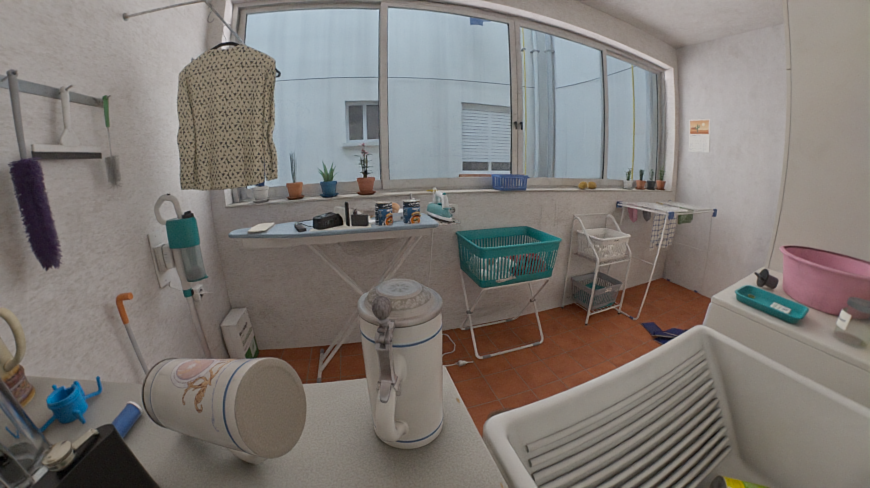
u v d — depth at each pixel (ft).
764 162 5.027
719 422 1.189
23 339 0.603
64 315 1.412
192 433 0.549
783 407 0.895
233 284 5.236
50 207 1.221
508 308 7.151
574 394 1.225
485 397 4.569
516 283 5.447
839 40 1.273
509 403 4.382
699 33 5.581
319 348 5.948
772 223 4.968
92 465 0.353
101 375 1.688
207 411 0.522
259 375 0.616
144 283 2.666
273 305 5.566
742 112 5.393
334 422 0.973
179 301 3.432
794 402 0.843
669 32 6.104
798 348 1.204
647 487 0.968
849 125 1.388
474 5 5.454
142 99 2.543
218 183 3.369
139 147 2.607
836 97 1.452
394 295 0.802
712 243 6.931
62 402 0.589
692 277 7.691
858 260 1.356
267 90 3.284
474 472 0.767
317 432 0.913
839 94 1.417
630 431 1.132
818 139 1.727
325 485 0.697
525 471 0.852
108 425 0.448
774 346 1.396
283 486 0.666
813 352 1.092
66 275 1.493
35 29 0.972
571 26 5.960
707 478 1.034
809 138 1.825
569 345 5.856
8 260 0.968
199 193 4.317
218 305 4.733
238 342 4.670
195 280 3.128
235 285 5.252
